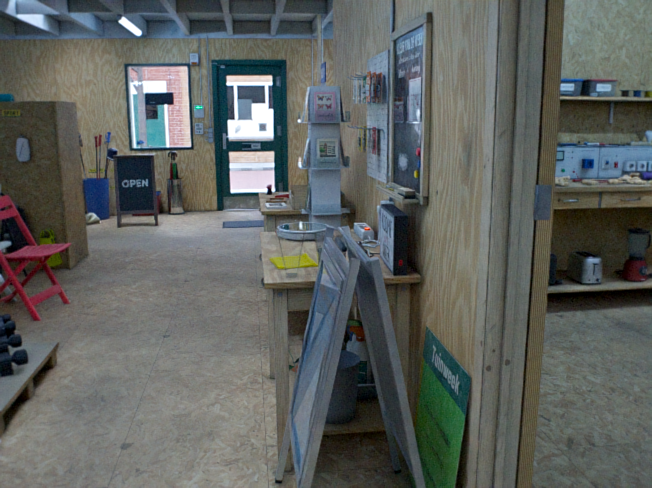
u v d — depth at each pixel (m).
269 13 6.839
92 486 2.169
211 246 6.333
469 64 1.636
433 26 1.938
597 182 4.116
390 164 2.512
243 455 2.383
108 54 8.167
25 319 4.022
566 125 4.438
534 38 1.423
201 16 7.913
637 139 4.536
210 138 8.534
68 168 5.380
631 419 2.625
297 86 8.592
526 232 1.520
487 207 1.524
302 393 1.965
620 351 3.403
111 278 5.073
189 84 8.378
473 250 1.659
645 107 4.493
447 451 1.842
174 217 8.229
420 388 2.151
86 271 5.312
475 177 1.625
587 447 2.408
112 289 4.742
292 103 8.630
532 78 1.442
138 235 6.963
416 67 2.110
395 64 2.407
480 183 1.591
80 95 8.224
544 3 1.410
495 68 1.441
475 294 1.654
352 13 3.396
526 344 1.625
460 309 1.779
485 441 1.628
